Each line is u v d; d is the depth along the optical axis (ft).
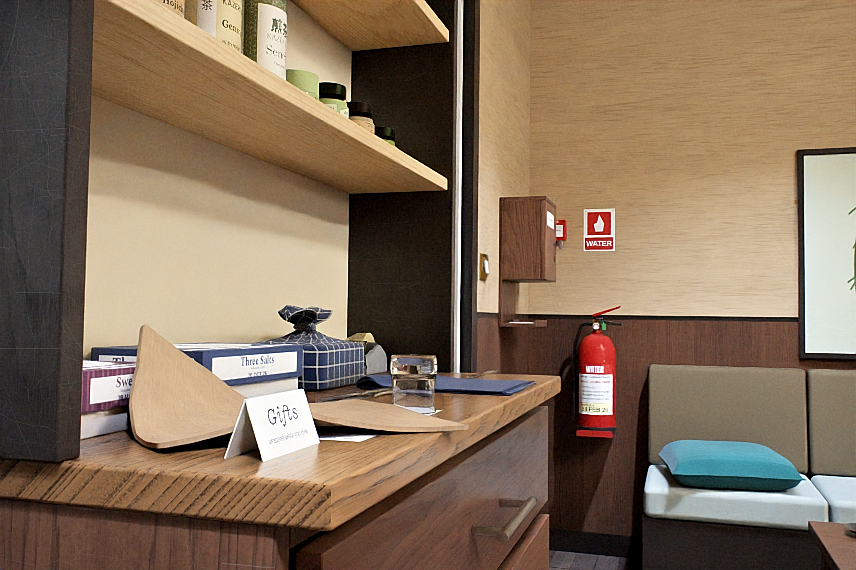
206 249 3.549
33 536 1.828
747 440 10.057
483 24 8.783
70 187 1.814
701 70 10.827
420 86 4.976
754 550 8.668
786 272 10.392
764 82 10.579
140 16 2.103
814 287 10.257
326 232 4.758
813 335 10.234
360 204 5.061
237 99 2.883
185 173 3.398
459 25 8.249
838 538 6.823
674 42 10.951
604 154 11.167
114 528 1.763
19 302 1.822
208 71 2.555
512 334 10.289
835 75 10.324
